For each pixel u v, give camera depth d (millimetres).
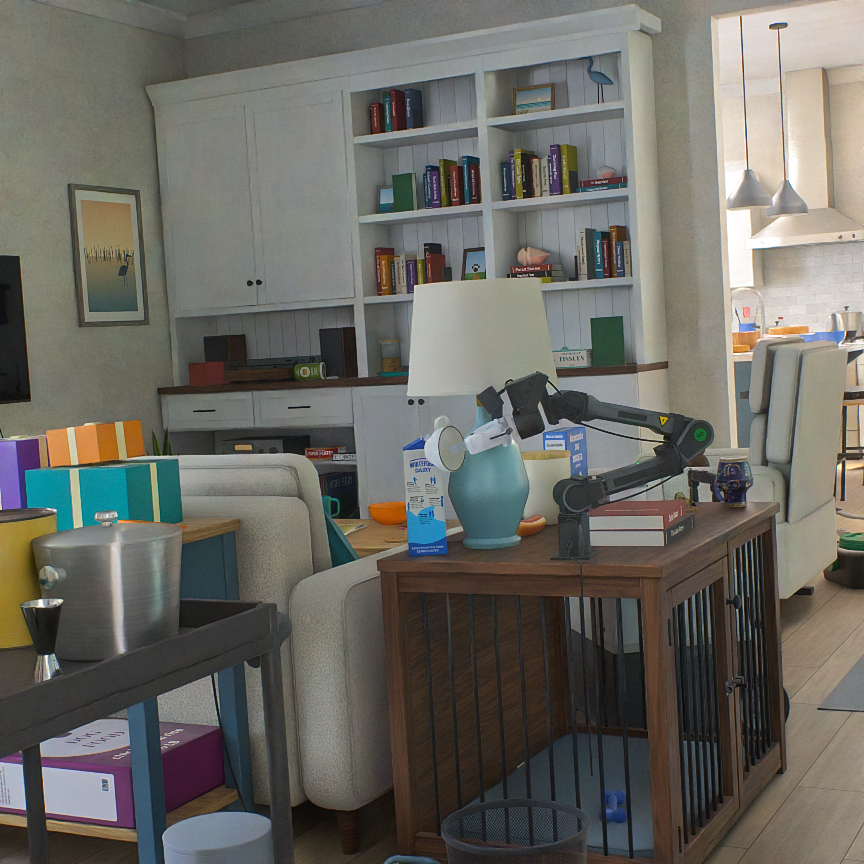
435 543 3064
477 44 7089
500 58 7078
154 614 1623
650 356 6952
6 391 6899
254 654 1670
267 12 8006
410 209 7455
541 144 7361
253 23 8087
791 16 9264
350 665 3147
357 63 7400
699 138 7015
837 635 5112
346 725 3148
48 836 3473
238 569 3234
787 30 9712
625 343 7250
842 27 9724
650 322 6964
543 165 7177
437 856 3064
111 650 1604
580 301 7340
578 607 4124
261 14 8028
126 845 3375
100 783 2980
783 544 5152
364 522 5413
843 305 11549
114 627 1600
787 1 6768
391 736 3083
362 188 7566
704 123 6997
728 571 3218
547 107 7197
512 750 3597
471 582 2970
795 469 5175
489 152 7163
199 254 7976
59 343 7345
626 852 2939
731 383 7114
